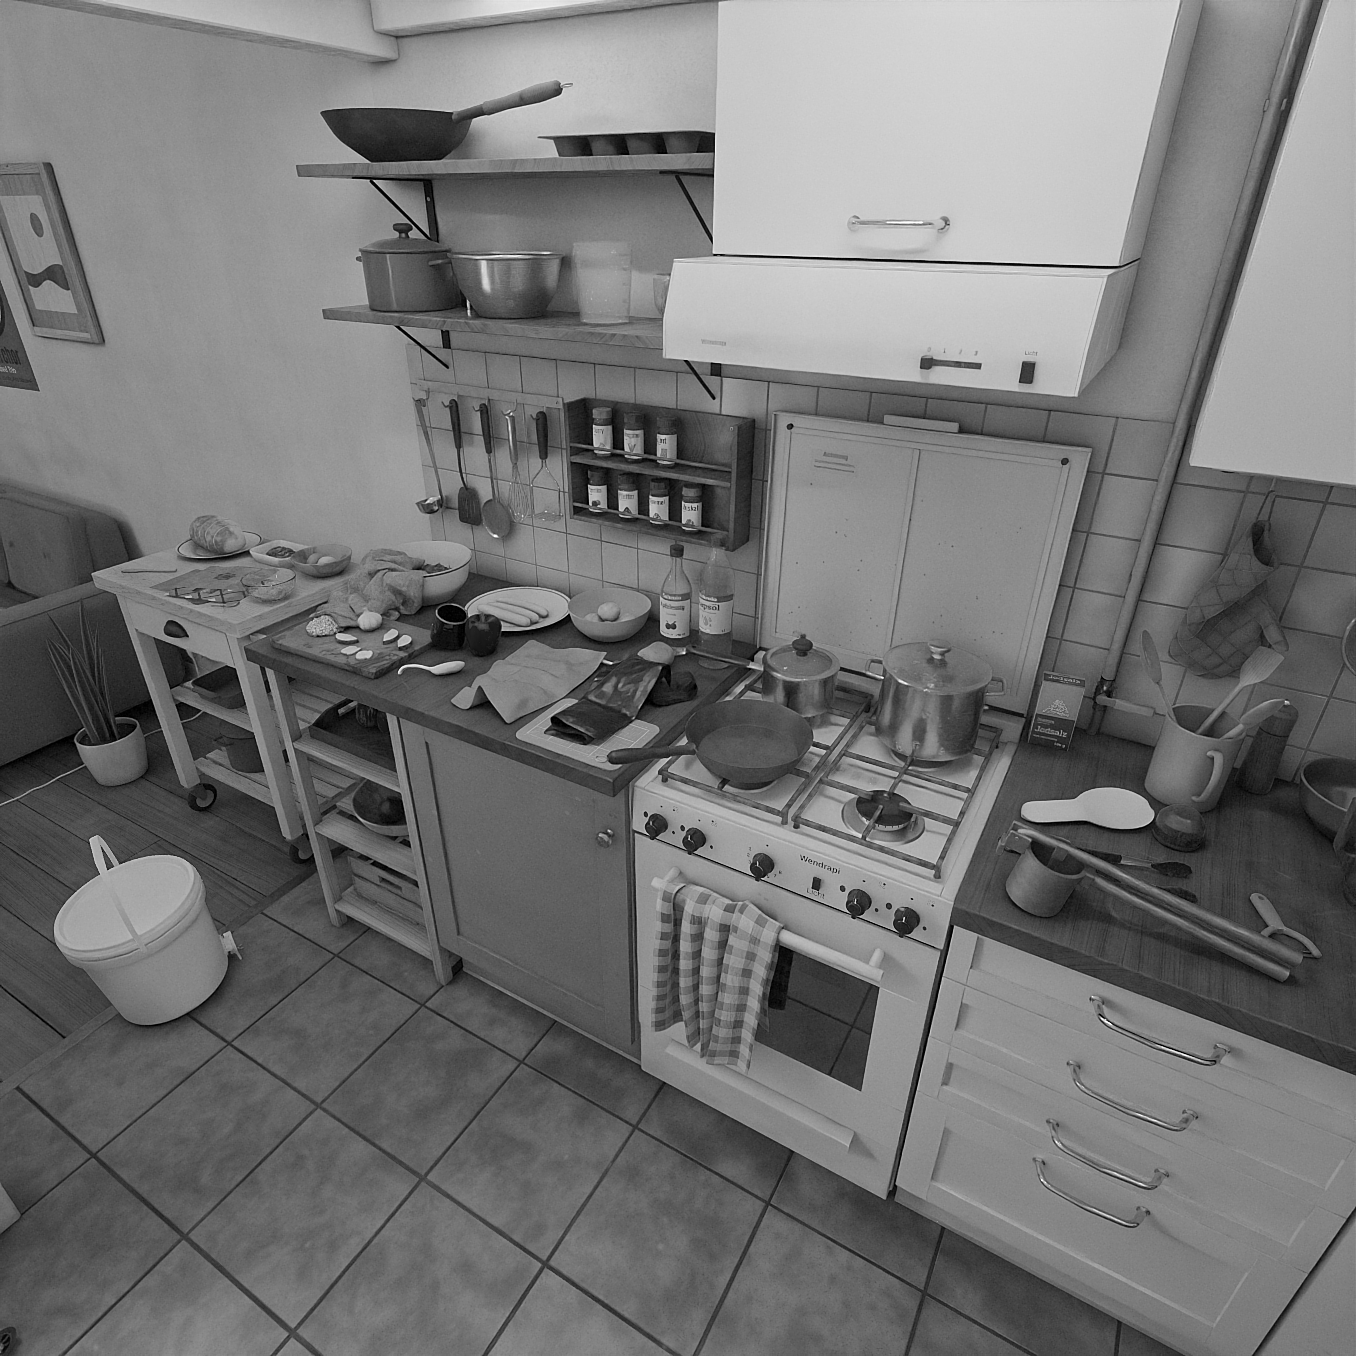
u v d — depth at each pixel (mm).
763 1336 1556
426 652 1953
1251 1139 1214
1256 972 1141
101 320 2804
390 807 2228
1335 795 1448
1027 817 1422
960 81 1089
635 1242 1697
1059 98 1045
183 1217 1735
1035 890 1206
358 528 2579
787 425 1697
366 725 2172
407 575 2064
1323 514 1341
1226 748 1376
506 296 1705
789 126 1213
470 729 1668
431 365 2149
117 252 2613
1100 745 1626
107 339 2832
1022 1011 1317
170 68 2189
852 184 1203
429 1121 1920
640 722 1686
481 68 1755
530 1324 1571
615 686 1741
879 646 1803
